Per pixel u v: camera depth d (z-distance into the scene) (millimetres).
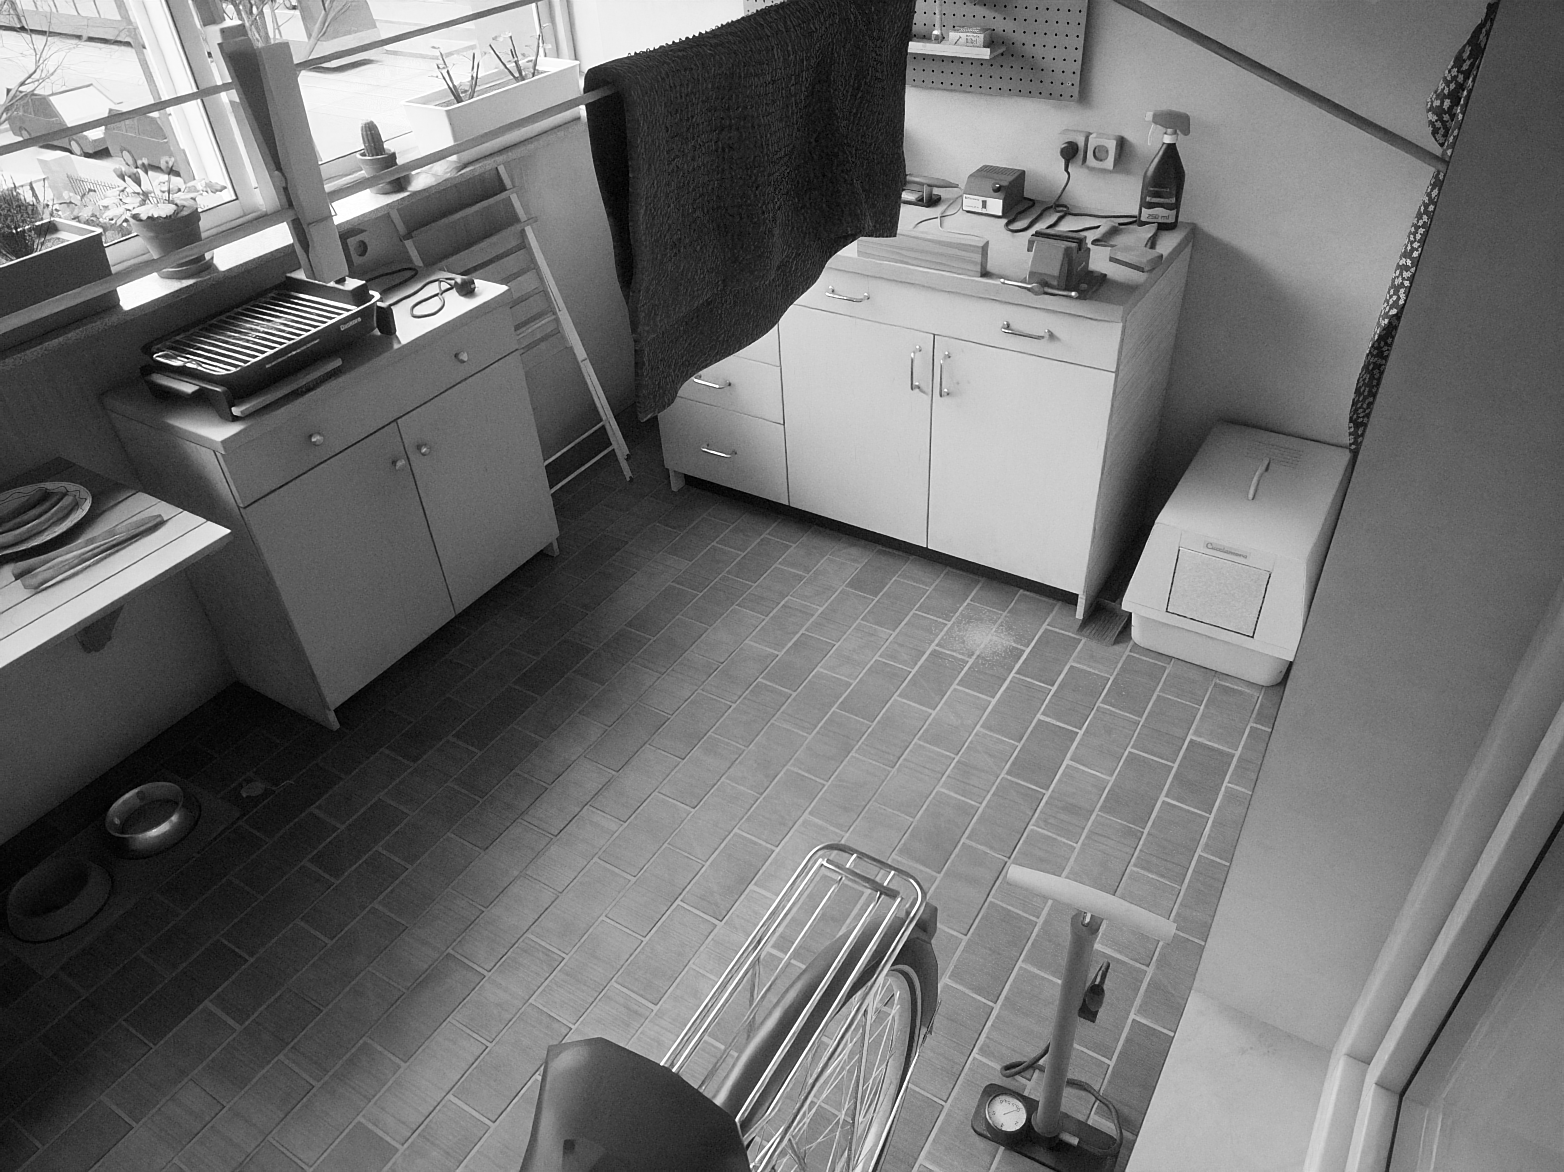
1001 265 2426
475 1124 1841
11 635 1772
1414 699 781
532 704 2639
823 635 2788
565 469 3478
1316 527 2409
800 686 2647
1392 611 753
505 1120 1843
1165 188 2485
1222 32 2337
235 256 2366
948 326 2500
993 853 2233
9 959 2138
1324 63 2271
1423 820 832
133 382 2295
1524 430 646
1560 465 647
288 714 2647
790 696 2621
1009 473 2635
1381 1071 860
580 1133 860
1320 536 2420
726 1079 1091
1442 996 785
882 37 612
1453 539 704
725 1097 1073
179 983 2078
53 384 2180
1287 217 2469
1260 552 2358
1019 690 2600
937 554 2988
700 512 3253
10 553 1957
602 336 3557
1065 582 2727
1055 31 2488
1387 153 2300
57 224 2168
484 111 2795
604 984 2036
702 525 3200
